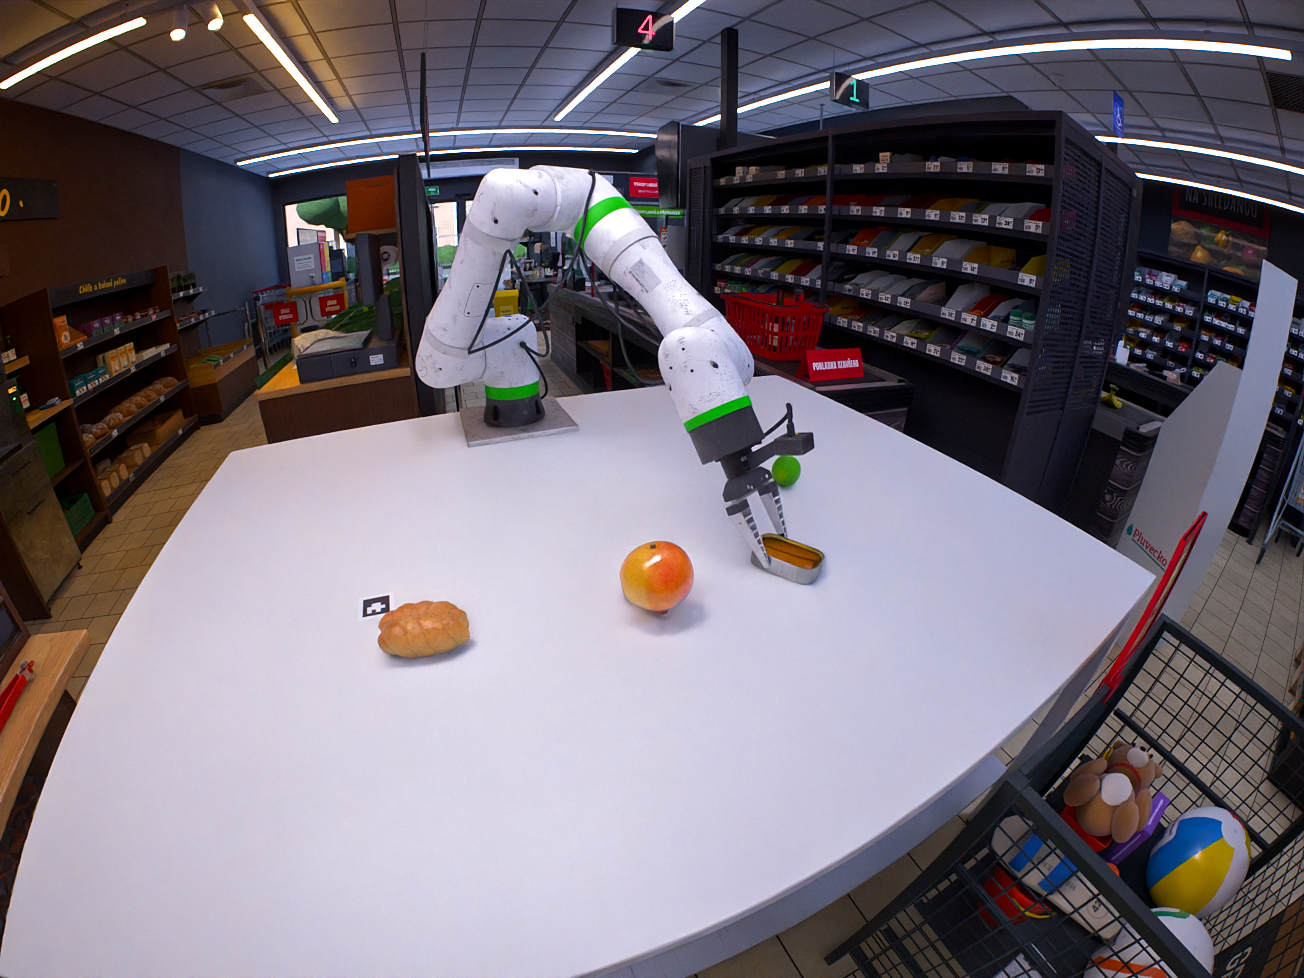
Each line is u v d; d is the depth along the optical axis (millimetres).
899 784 409
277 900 275
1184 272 2781
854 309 2511
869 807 392
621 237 836
